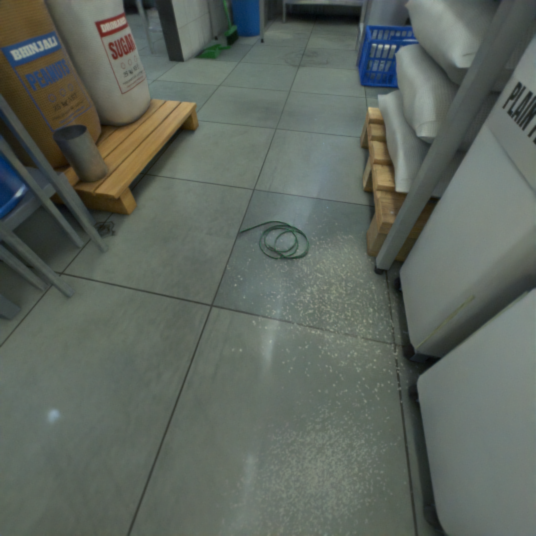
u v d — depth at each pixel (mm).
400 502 479
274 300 745
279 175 1132
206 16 2408
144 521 465
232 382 609
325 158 1216
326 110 1548
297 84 1818
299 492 488
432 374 476
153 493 488
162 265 826
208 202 1019
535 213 303
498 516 299
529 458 271
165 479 501
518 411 291
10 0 720
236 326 696
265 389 599
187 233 914
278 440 539
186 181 1107
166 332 686
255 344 665
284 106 1586
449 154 497
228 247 872
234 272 807
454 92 624
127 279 792
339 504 478
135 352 654
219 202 1019
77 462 517
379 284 778
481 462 334
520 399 291
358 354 648
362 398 587
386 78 1857
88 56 973
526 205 317
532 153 317
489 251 370
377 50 1719
